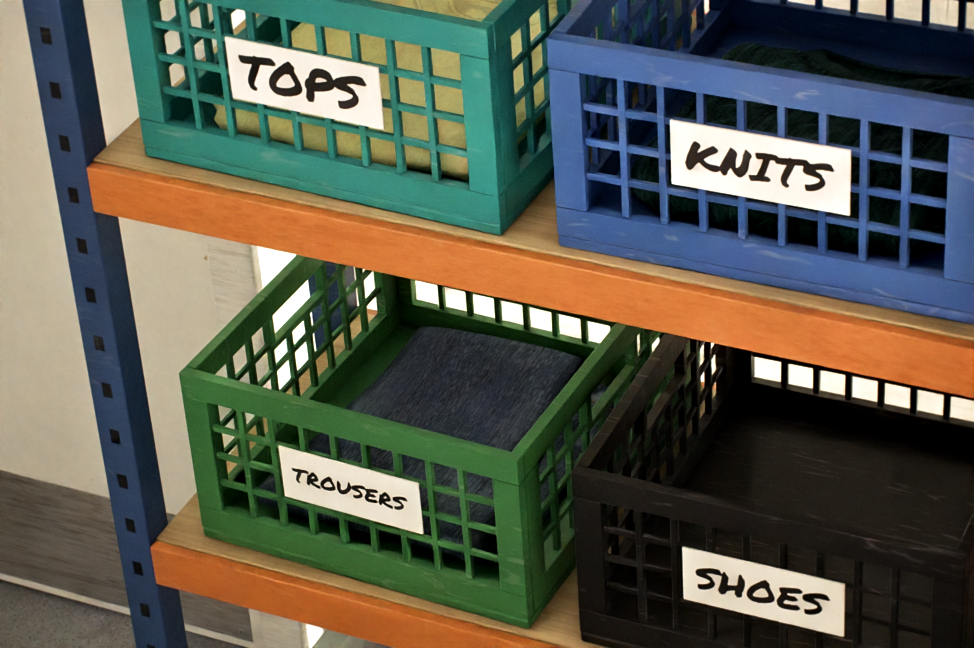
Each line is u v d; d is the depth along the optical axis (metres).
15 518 3.590
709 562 2.481
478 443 2.537
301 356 3.205
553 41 2.242
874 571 2.645
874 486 2.751
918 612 2.593
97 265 2.582
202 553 2.753
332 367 2.922
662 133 2.251
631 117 2.256
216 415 2.718
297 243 2.454
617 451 2.747
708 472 2.786
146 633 2.846
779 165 2.215
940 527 2.693
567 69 2.251
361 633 2.700
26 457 3.516
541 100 2.494
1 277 3.354
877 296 2.248
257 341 3.200
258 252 3.145
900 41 2.564
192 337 3.267
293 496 2.674
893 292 2.238
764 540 2.693
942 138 2.356
